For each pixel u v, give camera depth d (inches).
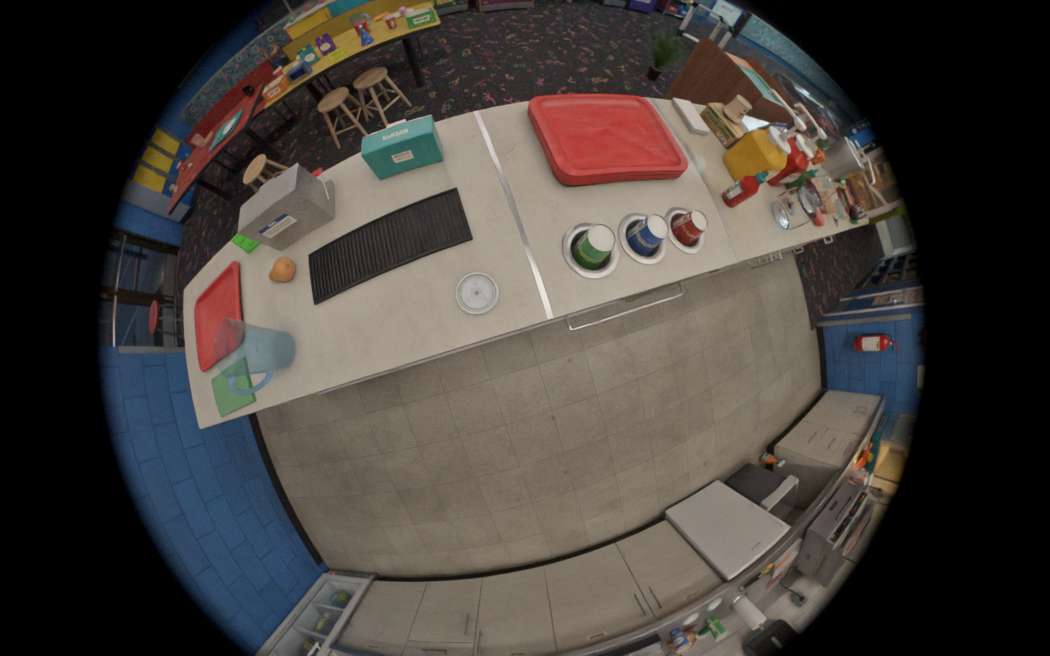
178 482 21.46
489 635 32.92
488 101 63.61
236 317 20.45
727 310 61.24
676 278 21.57
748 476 53.39
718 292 61.43
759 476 50.04
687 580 31.98
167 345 53.74
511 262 21.53
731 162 20.91
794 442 49.29
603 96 20.25
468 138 22.07
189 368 20.86
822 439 40.15
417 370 60.27
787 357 60.78
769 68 70.95
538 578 49.66
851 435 30.45
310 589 42.57
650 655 20.41
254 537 36.95
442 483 59.14
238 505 37.66
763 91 22.91
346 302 21.35
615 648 23.00
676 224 21.36
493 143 22.04
